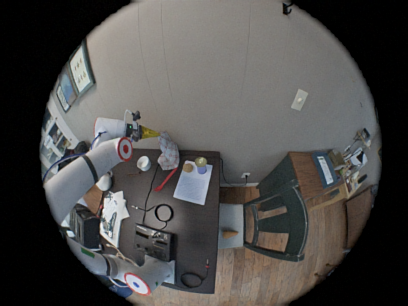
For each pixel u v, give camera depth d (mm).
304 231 208
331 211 805
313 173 534
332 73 143
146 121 521
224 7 85
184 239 374
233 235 573
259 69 287
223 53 254
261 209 1010
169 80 343
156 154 671
